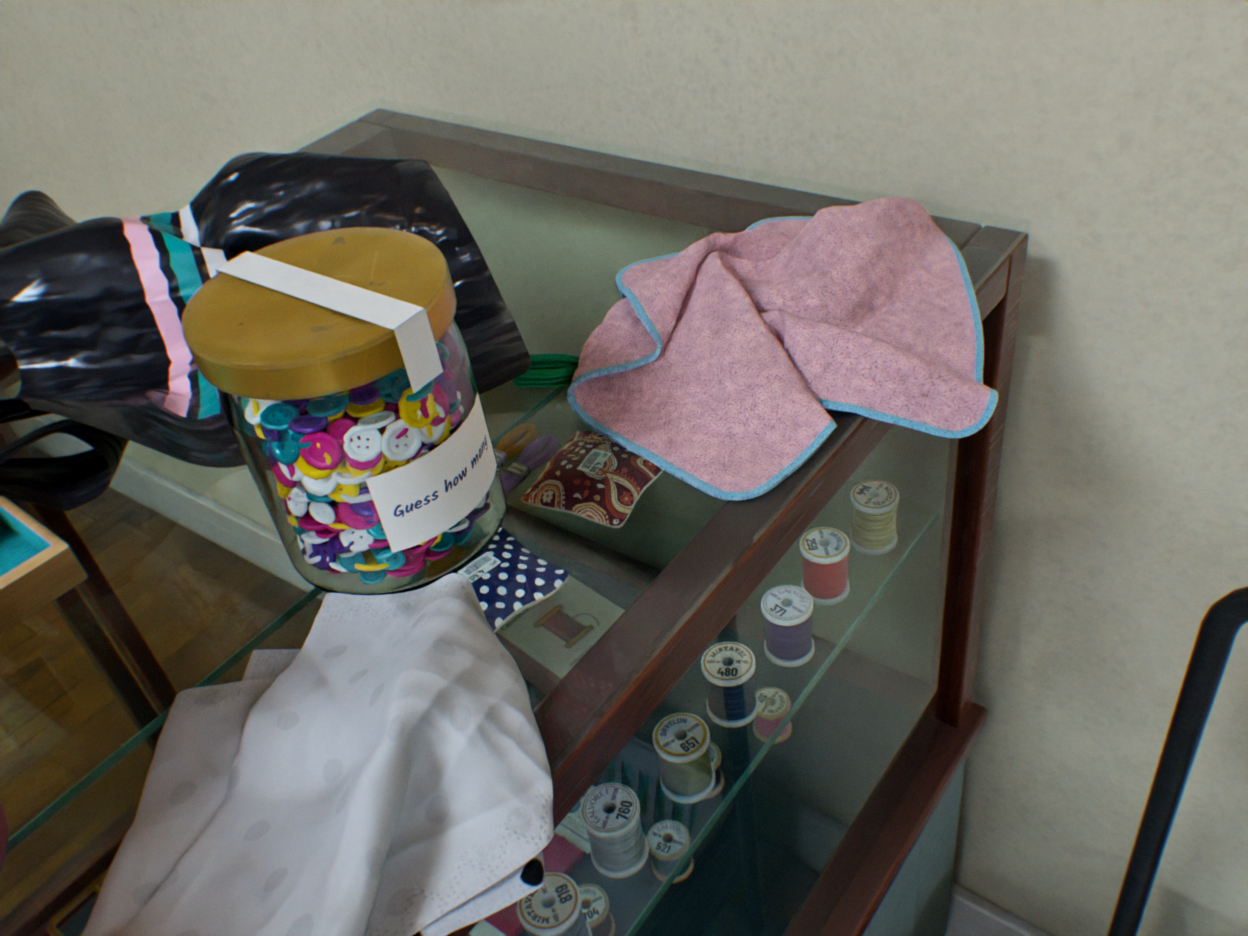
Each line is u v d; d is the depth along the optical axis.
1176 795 0.723
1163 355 0.695
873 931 0.905
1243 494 0.719
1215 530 0.748
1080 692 0.915
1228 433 0.700
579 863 0.872
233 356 0.397
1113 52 0.608
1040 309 0.726
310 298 0.422
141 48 1.180
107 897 0.366
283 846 0.367
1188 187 0.626
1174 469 0.738
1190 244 0.644
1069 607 0.866
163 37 1.143
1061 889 1.093
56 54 1.293
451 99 0.941
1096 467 0.773
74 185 1.471
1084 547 0.822
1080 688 0.912
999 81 0.653
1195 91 0.595
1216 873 0.947
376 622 0.453
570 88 0.854
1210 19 0.572
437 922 0.353
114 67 1.235
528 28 0.844
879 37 0.681
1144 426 0.732
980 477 0.751
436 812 0.376
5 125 1.485
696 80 0.780
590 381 0.563
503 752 0.384
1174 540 0.771
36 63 1.334
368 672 0.414
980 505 0.766
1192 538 0.762
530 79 0.874
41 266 0.610
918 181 0.723
